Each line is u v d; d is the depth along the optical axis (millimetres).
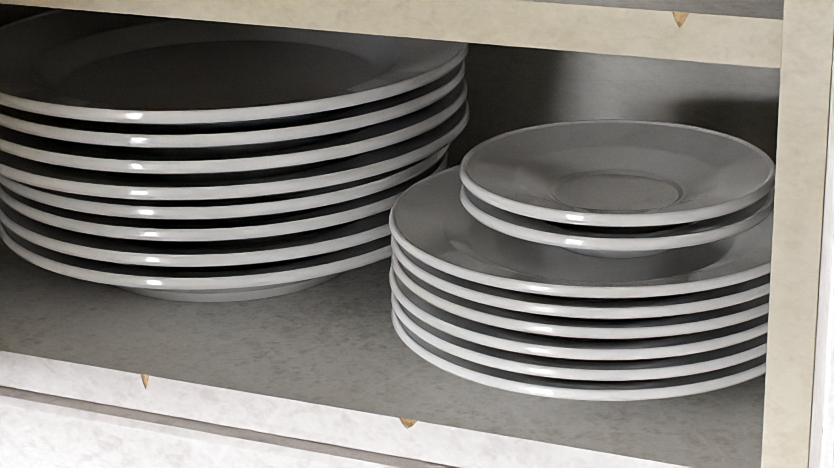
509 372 768
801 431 692
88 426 818
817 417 653
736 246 792
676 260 779
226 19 748
